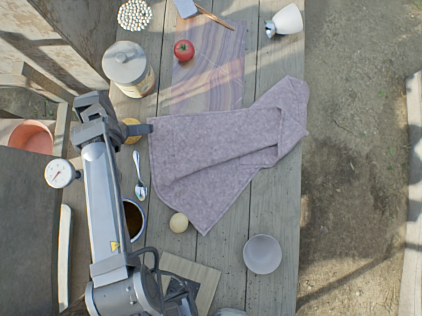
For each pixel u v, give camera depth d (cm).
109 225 40.2
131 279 36.4
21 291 62.7
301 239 154.7
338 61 166.4
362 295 151.2
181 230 72.8
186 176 77.7
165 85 80.9
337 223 155.9
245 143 77.1
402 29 169.8
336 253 153.9
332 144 160.7
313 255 153.6
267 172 78.3
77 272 106.8
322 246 154.1
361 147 160.7
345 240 154.8
